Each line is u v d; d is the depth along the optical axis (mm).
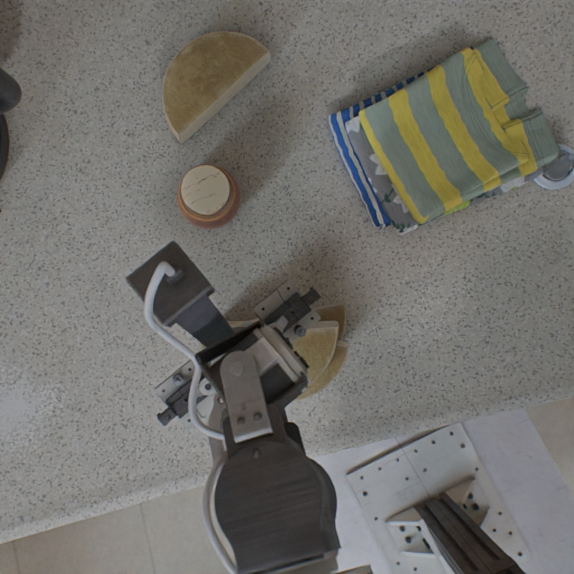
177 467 742
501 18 760
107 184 755
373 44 760
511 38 759
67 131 757
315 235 752
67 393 746
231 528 394
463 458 1169
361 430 741
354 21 761
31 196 754
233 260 751
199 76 729
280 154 755
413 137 724
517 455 1179
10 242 752
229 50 732
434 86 721
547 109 756
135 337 748
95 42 761
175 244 439
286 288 587
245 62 731
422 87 716
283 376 440
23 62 760
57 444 743
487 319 747
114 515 1644
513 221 752
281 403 443
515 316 748
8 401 744
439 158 724
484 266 750
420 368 746
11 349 748
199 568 1639
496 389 744
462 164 724
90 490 741
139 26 761
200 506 1644
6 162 752
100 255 751
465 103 735
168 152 756
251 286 750
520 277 749
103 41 761
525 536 1174
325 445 741
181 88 729
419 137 724
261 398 416
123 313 749
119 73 759
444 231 751
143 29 761
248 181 754
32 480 742
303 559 384
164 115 757
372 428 741
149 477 741
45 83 759
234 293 749
